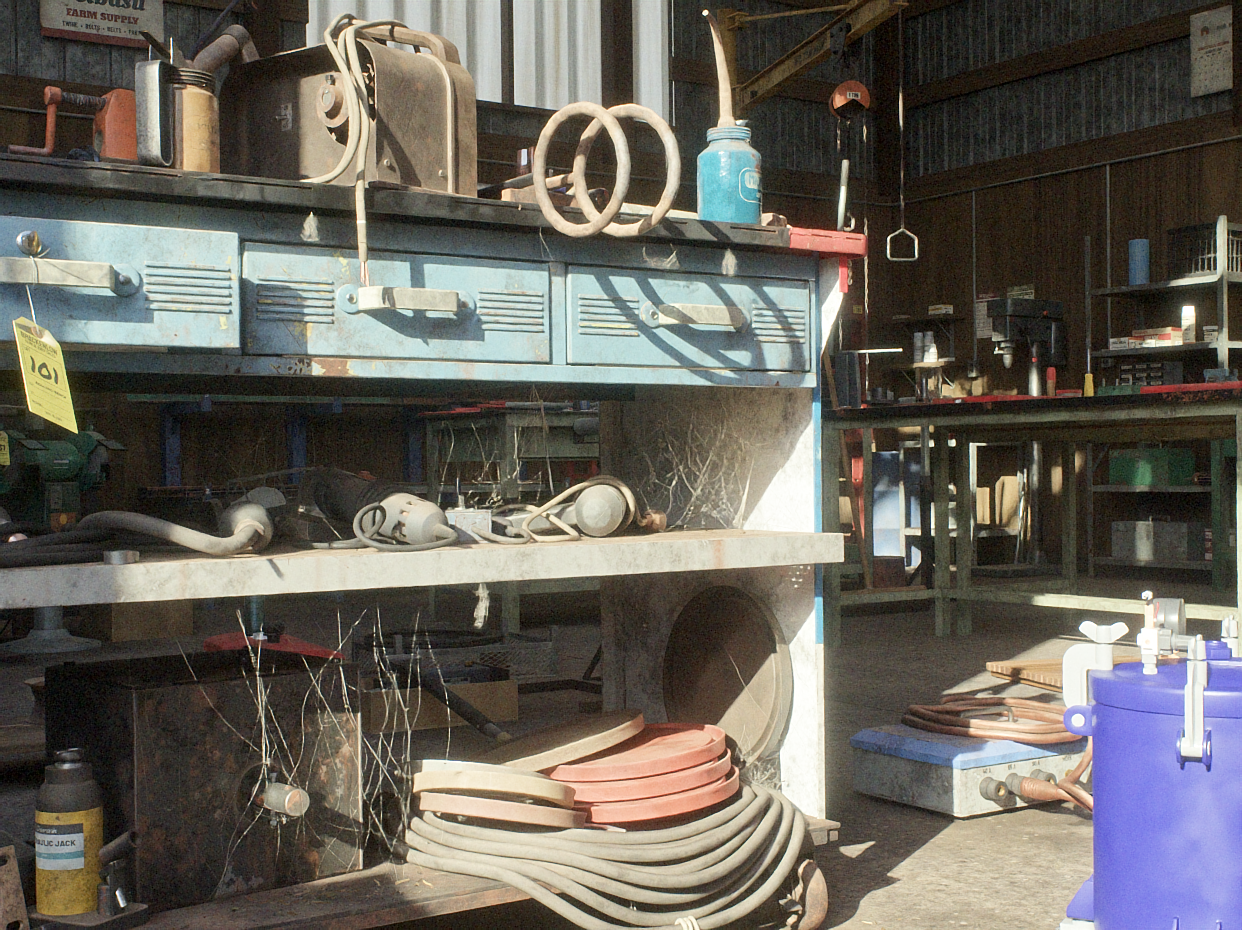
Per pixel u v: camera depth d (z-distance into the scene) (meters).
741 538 2.192
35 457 6.006
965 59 10.632
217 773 1.930
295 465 8.447
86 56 8.113
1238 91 8.757
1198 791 1.932
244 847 1.953
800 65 8.832
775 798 2.302
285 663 2.059
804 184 10.705
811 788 2.370
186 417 8.201
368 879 2.021
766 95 9.388
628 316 2.123
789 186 10.434
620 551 2.081
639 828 2.255
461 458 6.792
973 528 9.755
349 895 1.944
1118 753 2.010
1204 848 1.930
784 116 10.660
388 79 1.882
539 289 2.046
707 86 10.304
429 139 1.935
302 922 1.849
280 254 1.852
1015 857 2.713
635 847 2.079
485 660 5.330
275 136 2.034
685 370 2.180
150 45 1.799
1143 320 9.262
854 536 8.181
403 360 2.076
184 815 1.902
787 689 2.381
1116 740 2.013
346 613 7.444
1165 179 9.135
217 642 4.967
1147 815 1.971
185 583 1.760
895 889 2.518
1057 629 6.382
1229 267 8.431
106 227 1.681
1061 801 3.155
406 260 1.942
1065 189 9.721
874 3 7.849
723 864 2.111
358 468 8.733
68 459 6.123
